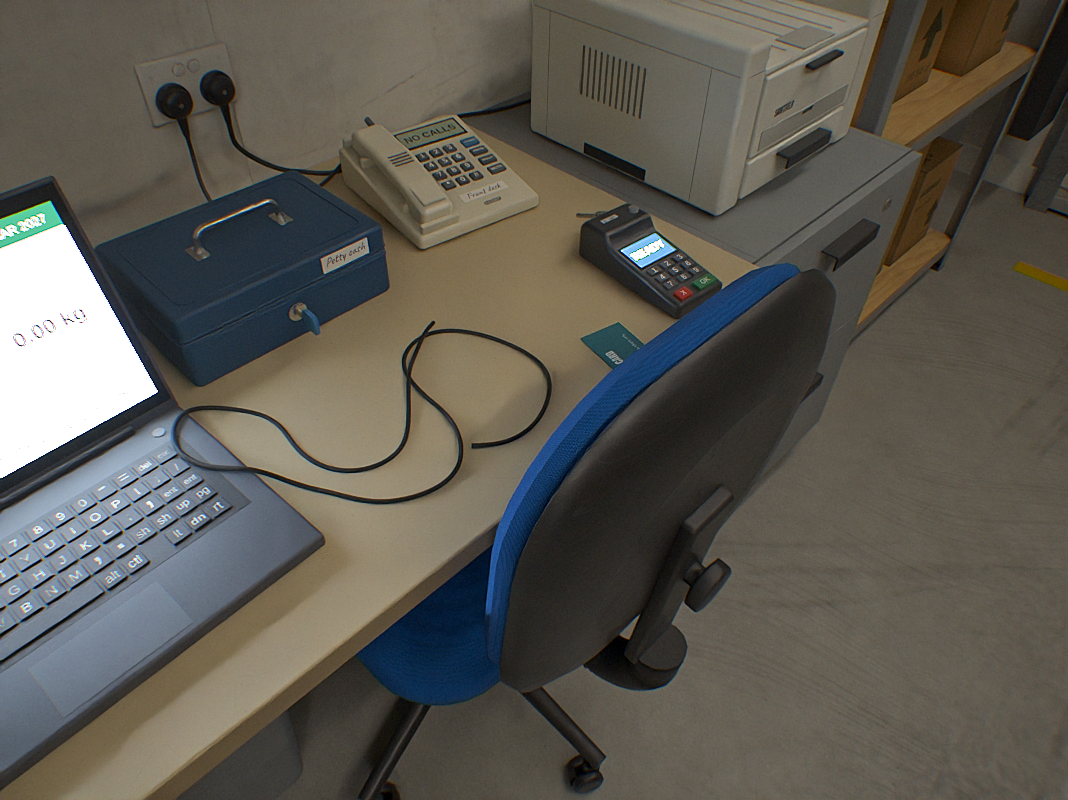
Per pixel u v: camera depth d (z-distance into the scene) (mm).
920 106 1621
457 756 1265
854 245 1148
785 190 1161
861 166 1219
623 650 930
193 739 551
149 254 820
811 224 1097
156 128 963
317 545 657
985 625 1454
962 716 1329
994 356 2009
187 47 941
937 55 1746
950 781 1253
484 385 817
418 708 1210
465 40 1239
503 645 634
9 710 546
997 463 1745
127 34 887
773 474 1708
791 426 1535
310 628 614
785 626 1445
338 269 854
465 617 921
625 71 1074
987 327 2094
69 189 926
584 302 922
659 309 916
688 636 1426
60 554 636
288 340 855
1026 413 1861
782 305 597
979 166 2087
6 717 542
